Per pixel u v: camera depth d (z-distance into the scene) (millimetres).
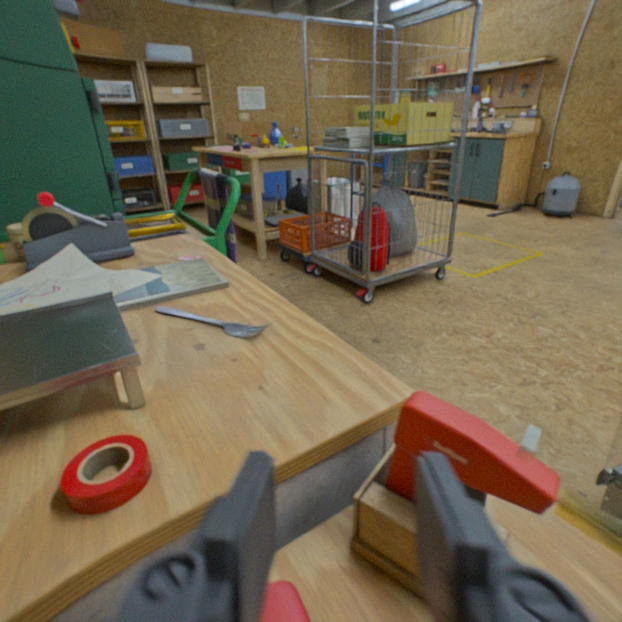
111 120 4950
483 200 5073
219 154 3750
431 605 93
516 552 343
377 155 2248
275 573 331
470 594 71
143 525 287
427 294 2736
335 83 6449
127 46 4802
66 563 268
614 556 347
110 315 475
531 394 1740
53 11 1428
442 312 2481
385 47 6639
